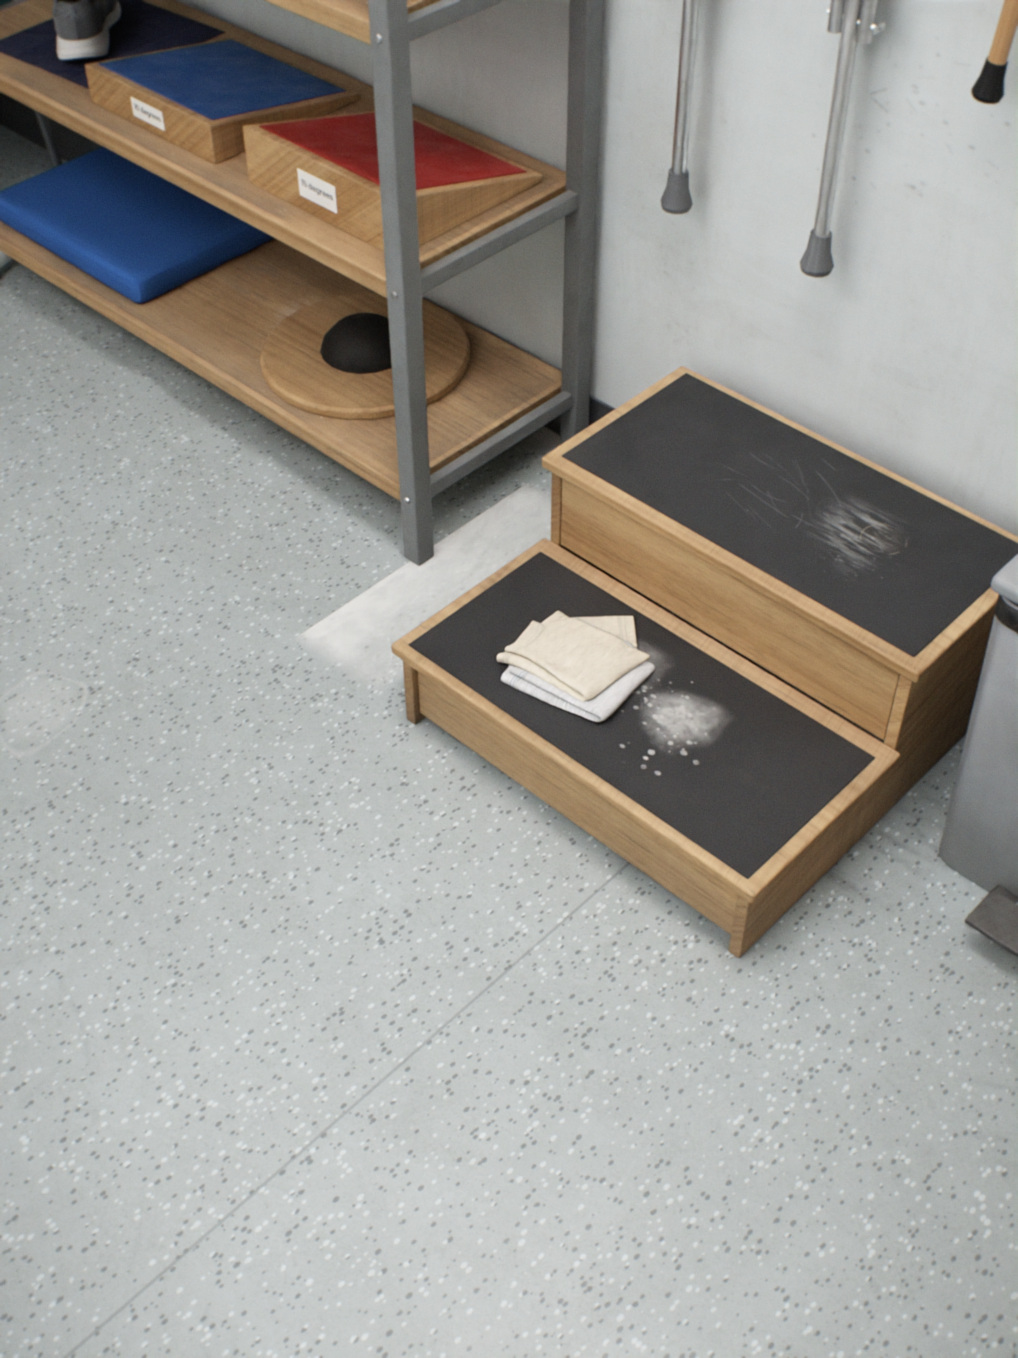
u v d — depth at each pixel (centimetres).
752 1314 168.0
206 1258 172.7
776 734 206.1
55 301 307.4
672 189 221.0
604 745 204.9
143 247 282.8
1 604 246.7
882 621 199.0
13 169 345.0
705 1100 186.0
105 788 220.2
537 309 265.0
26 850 212.6
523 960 200.0
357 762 223.4
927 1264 171.7
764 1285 170.3
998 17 180.5
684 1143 182.2
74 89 261.0
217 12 283.4
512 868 210.2
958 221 198.8
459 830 214.7
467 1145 182.2
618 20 220.1
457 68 247.8
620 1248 173.4
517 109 243.3
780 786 199.9
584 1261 172.3
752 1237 174.1
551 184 237.0
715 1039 191.8
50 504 263.8
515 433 254.8
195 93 247.1
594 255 245.3
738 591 210.2
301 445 274.5
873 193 205.6
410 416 231.7
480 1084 187.7
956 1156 180.7
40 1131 183.5
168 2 285.5
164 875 209.6
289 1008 195.2
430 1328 167.2
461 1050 191.0
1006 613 177.7
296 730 227.7
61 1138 182.9
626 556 223.3
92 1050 191.1
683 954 200.5
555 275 257.4
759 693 211.2
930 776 220.9
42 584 249.9
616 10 219.4
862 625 198.5
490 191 229.9
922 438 221.5
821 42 199.0
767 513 213.9
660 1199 177.4
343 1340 166.4
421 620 243.6
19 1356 165.1
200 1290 170.2
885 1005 194.9
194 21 279.2
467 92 249.1
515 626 220.5
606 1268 171.8
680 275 237.8
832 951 200.6
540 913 205.1
